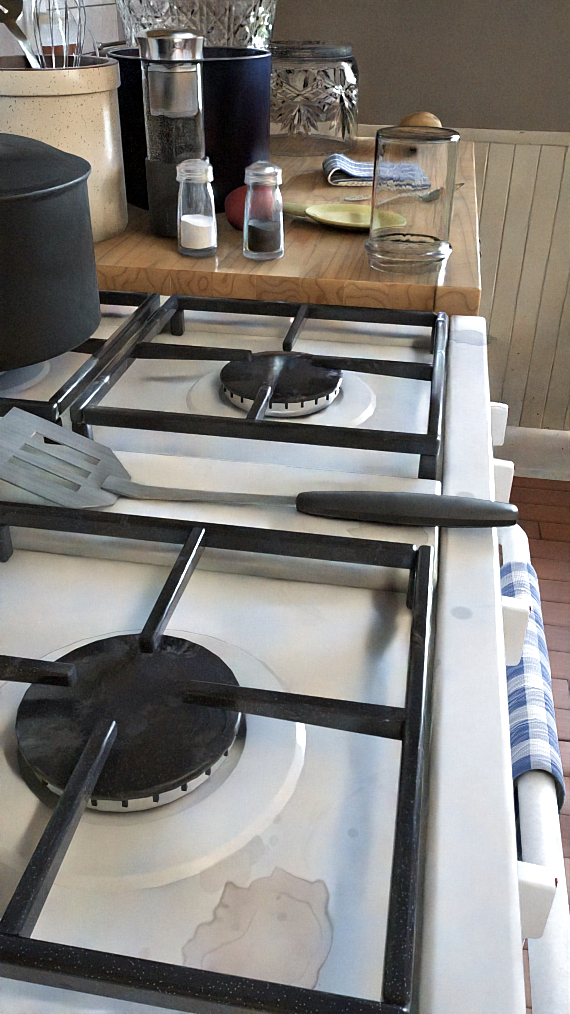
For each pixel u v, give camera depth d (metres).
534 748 0.589
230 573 0.491
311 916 0.314
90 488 0.531
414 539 0.500
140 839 0.336
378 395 0.698
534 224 2.048
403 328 0.794
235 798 0.353
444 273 0.858
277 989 0.254
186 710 0.368
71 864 0.327
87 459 0.578
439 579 0.472
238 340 0.798
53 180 0.608
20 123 0.856
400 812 0.308
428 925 0.300
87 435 0.598
